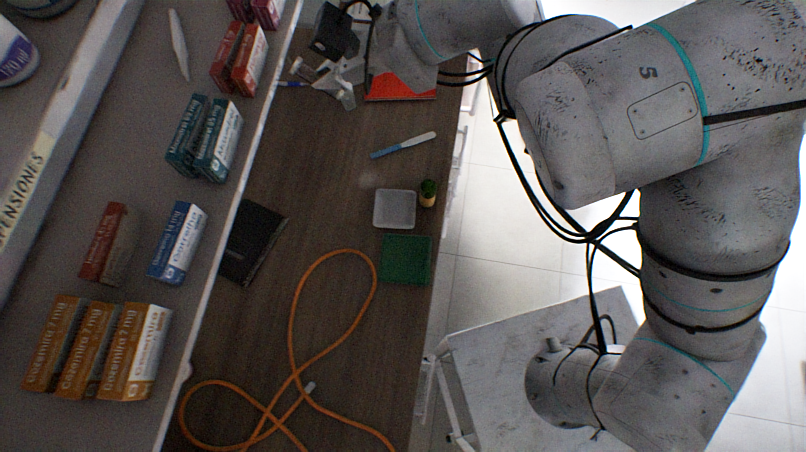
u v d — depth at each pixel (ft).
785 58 0.775
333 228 3.264
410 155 3.457
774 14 0.780
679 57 0.814
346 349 2.983
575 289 6.084
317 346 2.990
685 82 0.807
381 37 1.874
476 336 2.996
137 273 1.883
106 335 1.640
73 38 1.064
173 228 1.783
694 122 0.825
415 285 3.123
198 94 1.973
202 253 1.911
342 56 2.066
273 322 3.044
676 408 1.555
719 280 1.102
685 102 0.813
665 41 0.834
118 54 2.250
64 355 1.631
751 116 0.819
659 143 0.846
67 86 1.042
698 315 1.286
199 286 1.864
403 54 1.843
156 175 2.033
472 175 6.652
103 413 1.704
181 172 1.982
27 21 1.082
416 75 1.954
